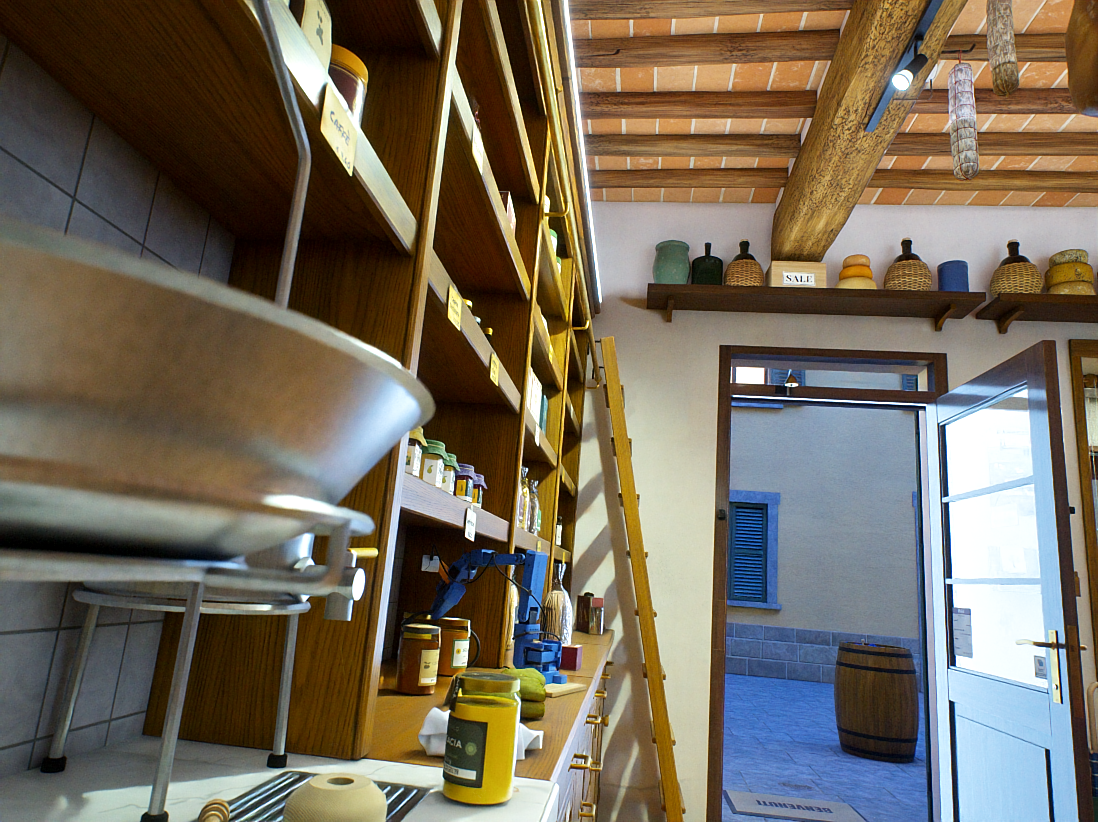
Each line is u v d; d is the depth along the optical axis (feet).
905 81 7.010
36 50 2.085
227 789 2.227
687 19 8.695
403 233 2.940
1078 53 5.061
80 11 1.916
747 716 22.022
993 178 11.120
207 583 0.713
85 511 0.560
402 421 0.809
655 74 9.678
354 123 2.409
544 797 2.409
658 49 8.955
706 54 8.902
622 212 12.935
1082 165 10.854
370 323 3.052
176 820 1.941
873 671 17.680
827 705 25.678
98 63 2.119
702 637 11.137
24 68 2.110
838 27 8.625
